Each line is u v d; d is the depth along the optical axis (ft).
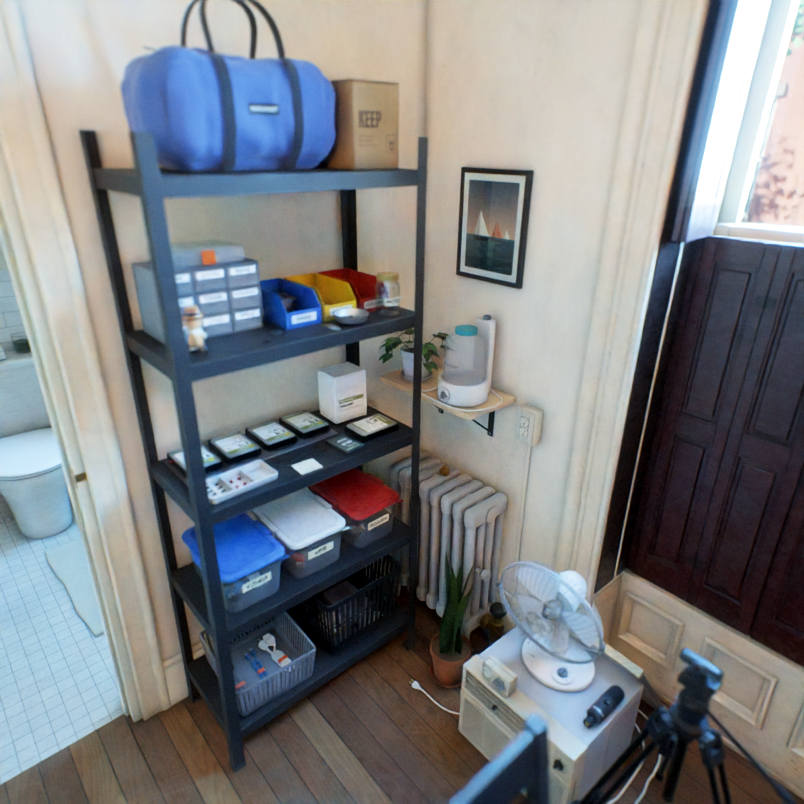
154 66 3.942
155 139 4.121
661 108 4.690
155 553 6.133
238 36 5.080
